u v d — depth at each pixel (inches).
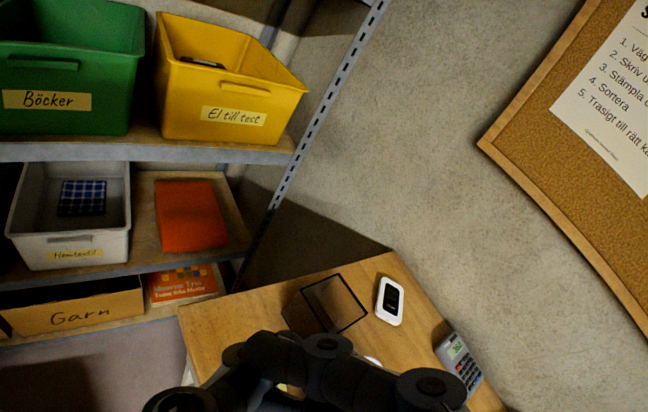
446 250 21.84
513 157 16.98
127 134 18.07
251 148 24.76
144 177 37.02
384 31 24.84
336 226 31.94
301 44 35.23
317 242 34.77
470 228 20.19
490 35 17.39
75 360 30.45
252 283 50.45
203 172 44.21
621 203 11.85
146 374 35.19
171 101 17.65
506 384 17.59
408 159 24.20
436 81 21.39
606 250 12.59
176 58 27.64
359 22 27.16
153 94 23.42
